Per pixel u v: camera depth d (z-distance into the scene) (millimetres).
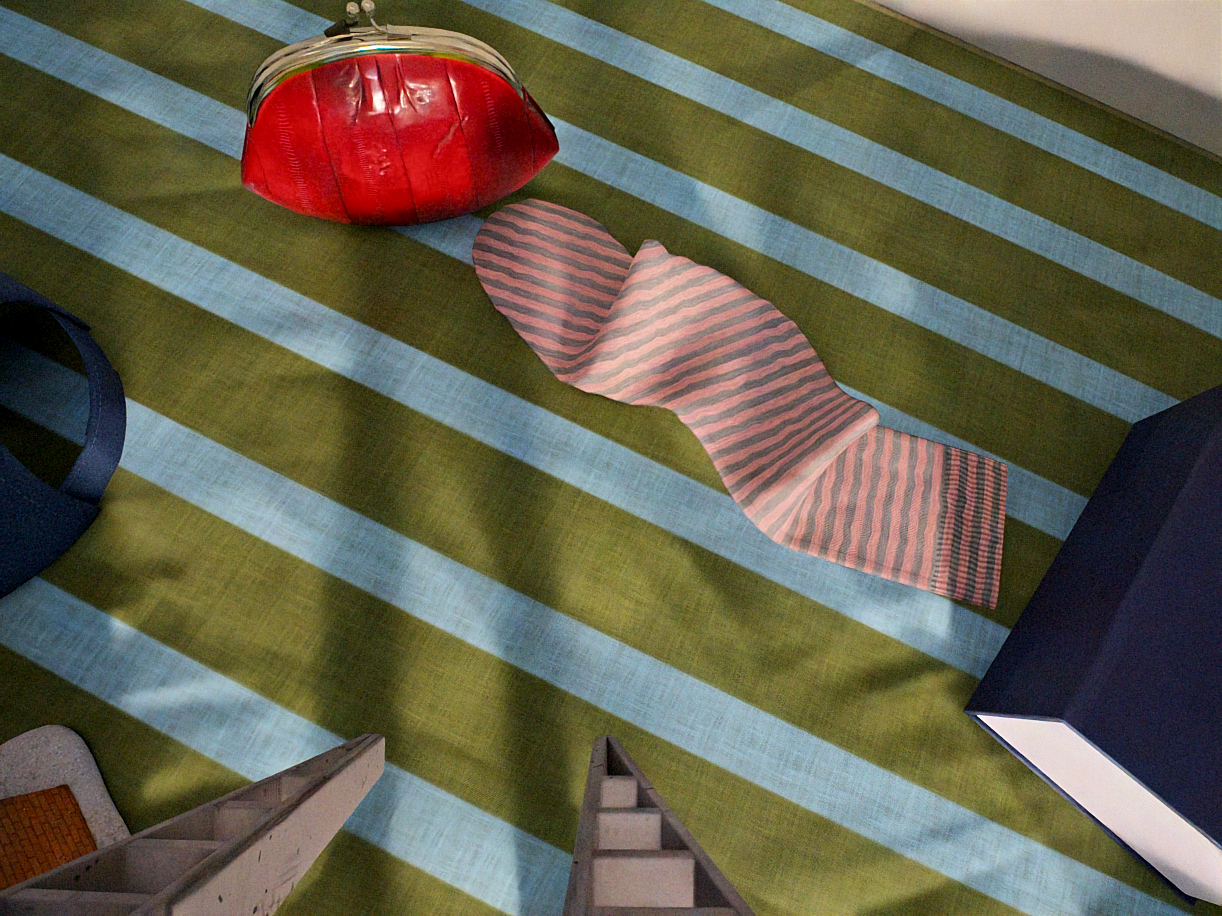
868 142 358
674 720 253
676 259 295
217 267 295
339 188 270
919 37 390
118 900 81
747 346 306
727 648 263
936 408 308
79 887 90
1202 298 347
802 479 269
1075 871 249
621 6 374
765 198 338
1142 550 238
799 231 334
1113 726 211
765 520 275
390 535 265
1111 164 372
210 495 263
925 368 315
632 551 272
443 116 250
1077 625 239
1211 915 248
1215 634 224
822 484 287
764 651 264
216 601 250
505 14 363
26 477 224
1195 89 360
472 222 316
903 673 267
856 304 323
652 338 291
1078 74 381
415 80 238
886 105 369
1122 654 220
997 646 274
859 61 378
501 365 294
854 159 353
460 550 265
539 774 242
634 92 353
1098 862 250
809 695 261
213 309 289
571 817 238
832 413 284
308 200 273
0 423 263
